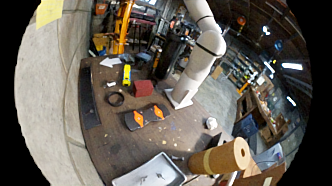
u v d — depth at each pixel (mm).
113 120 246
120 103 287
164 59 418
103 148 169
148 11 2287
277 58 1248
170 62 423
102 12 1251
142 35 2925
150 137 252
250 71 3489
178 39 336
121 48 1253
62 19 72
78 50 315
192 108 418
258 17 786
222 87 2975
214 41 209
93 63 398
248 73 3618
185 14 3154
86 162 98
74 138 109
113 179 114
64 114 108
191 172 187
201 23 266
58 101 92
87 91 269
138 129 258
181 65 2529
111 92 321
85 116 204
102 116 238
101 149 164
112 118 249
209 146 268
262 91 1732
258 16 757
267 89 1542
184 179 152
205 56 247
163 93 427
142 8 2079
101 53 1349
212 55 232
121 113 276
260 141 1360
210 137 316
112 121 242
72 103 172
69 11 96
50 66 68
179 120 340
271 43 1085
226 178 145
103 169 124
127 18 944
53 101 72
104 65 421
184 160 219
